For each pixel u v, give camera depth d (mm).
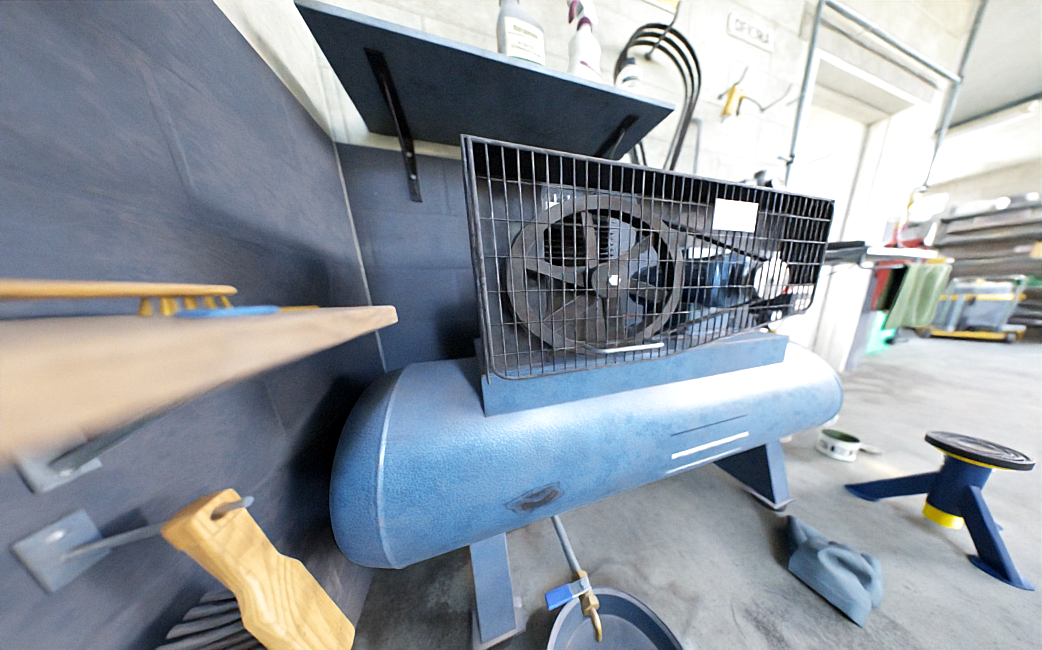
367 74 411
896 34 1036
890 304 628
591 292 315
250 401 267
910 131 1217
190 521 146
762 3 799
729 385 463
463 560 502
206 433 221
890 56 1048
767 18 819
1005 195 2943
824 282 1534
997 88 1891
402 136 565
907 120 1215
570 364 359
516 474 309
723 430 426
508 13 430
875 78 1050
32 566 129
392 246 617
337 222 509
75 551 140
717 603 421
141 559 171
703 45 766
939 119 2213
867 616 399
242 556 165
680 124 759
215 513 157
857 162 1372
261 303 297
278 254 334
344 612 379
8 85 141
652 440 377
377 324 161
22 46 148
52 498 139
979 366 1570
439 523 280
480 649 357
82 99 170
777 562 481
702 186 327
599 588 419
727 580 454
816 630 384
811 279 434
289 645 177
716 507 607
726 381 468
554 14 618
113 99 186
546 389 355
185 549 148
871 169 1330
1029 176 2808
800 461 759
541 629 395
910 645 366
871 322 1534
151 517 178
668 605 420
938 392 1212
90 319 107
